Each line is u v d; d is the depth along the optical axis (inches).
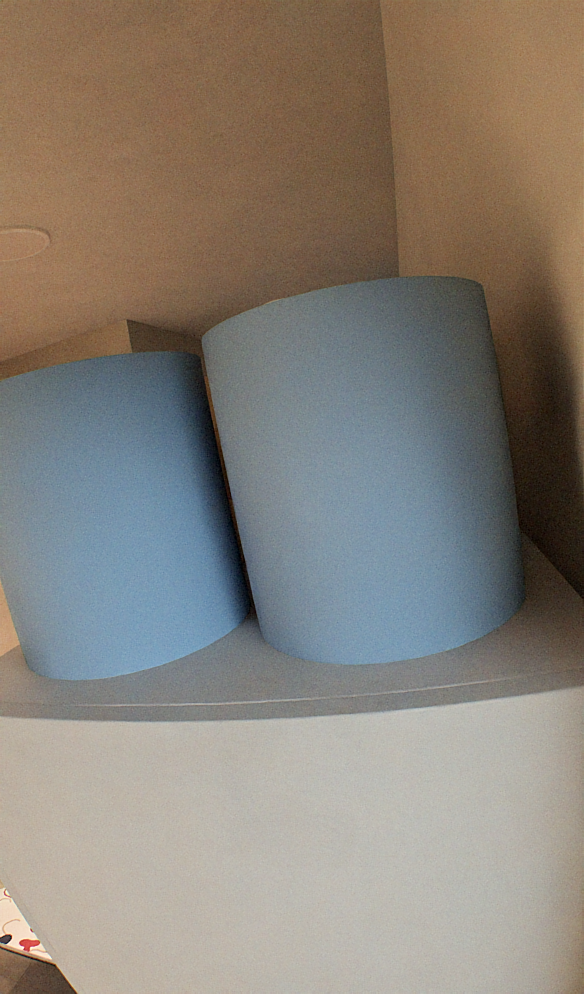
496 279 17.31
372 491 10.54
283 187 52.80
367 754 9.45
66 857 11.83
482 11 9.64
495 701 8.80
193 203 52.45
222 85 32.27
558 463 14.07
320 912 10.54
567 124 7.81
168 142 38.84
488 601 11.38
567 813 8.94
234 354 11.21
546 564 14.89
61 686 12.56
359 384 10.21
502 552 11.62
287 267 84.33
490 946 9.95
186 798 10.49
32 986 58.28
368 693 10.01
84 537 12.28
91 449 12.14
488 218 16.17
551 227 10.43
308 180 52.01
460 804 9.31
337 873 10.19
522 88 9.29
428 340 10.27
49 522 12.16
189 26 25.00
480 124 13.62
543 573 14.25
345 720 9.39
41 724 10.91
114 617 12.63
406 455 10.42
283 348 10.45
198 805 10.47
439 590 10.89
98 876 11.74
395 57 26.57
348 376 10.20
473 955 10.09
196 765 10.25
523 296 14.30
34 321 81.18
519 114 10.09
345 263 87.69
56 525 12.16
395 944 10.39
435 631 11.00
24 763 11.33
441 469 10.60
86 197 44.90
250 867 10.60
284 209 59.18
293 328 10.27
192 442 14.06
